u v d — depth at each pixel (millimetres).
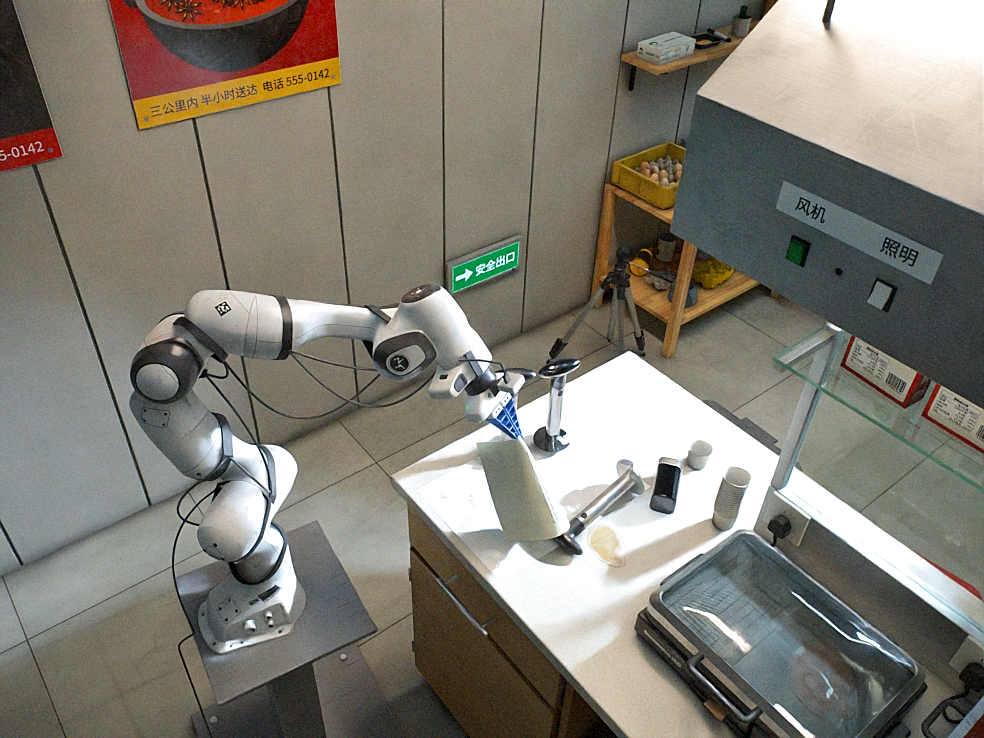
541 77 2953
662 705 1447
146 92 2126
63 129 2055
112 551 2706
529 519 1617
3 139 1977
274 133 2417
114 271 2330
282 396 2970
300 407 3054
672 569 1669
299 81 2374
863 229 740
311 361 2970
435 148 2819
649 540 1724
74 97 2032
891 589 1513
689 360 3552
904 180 695
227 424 1546
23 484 2500
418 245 3003
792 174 778
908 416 3316
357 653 2436
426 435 3159
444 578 1851
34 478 2513
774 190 800
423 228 2975
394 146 2708
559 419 1867
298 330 1434
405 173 2795
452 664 2027
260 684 1666
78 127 2074
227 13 2150
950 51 728
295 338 1434
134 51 2057
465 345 1448
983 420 1167
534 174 3188
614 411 2026
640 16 3103
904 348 752
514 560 1675
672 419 2009
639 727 1415
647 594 1622
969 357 707
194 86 2195
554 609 1590
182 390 1383
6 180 2034
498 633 1720
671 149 3554
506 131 2982
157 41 2079
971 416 1179
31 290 2212
